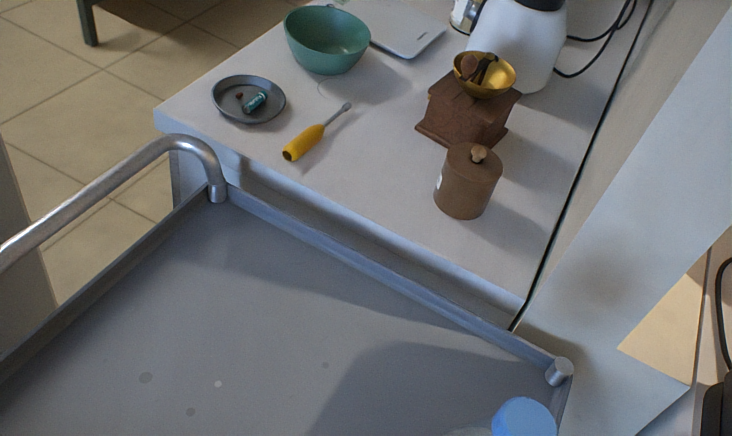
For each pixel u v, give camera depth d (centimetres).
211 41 257.1
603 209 63.0
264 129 91.3
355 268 80.6
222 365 67.7
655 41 91.4
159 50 245.6
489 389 72.4
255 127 91.2
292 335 72.0
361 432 65.7
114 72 230.9
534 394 73.2
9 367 63.0
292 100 97.4
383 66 109.3
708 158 55.1
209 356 68.2
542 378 74.9
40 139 200.9
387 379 70.6
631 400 78.2
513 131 103.7
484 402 71.1
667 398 75.1
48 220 65.5
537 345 79.9
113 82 226.9
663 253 63.0
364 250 87.4
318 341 72.1
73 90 219.7
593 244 66.2
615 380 77.3
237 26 268.7
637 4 148.2
